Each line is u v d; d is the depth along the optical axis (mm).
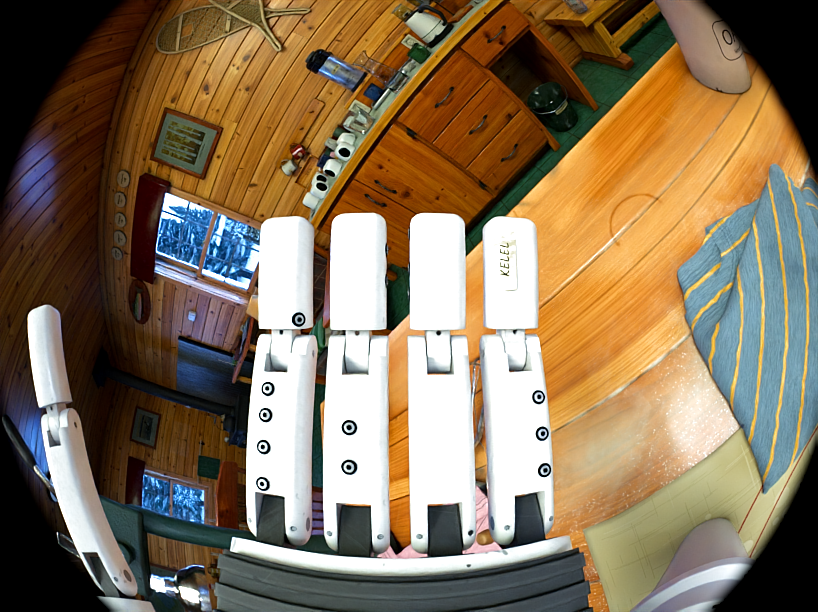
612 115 287
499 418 67
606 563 157
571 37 1287
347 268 72
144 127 1205
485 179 1562
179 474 2905
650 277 225
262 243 71
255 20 968
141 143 1277
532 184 1579
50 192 649
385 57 1238
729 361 132
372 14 1148
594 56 1256
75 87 390
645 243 235
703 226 181
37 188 488
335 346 74
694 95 175
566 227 321
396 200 1577
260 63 1227
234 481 1069
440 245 72
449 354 74
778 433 72
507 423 66
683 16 83
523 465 61
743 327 127
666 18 114
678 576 51
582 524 197
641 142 248
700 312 168
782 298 95
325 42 1238
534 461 62
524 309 74
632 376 217
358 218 72
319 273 2175
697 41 100
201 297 2429
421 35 1025
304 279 74
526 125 1336
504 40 974
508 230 73
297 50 1233
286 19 1050
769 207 101
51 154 500
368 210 1590
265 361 70
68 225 1017
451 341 76
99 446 2081
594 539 179
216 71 1159
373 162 1391
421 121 1270
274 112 1502
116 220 1577
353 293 72
